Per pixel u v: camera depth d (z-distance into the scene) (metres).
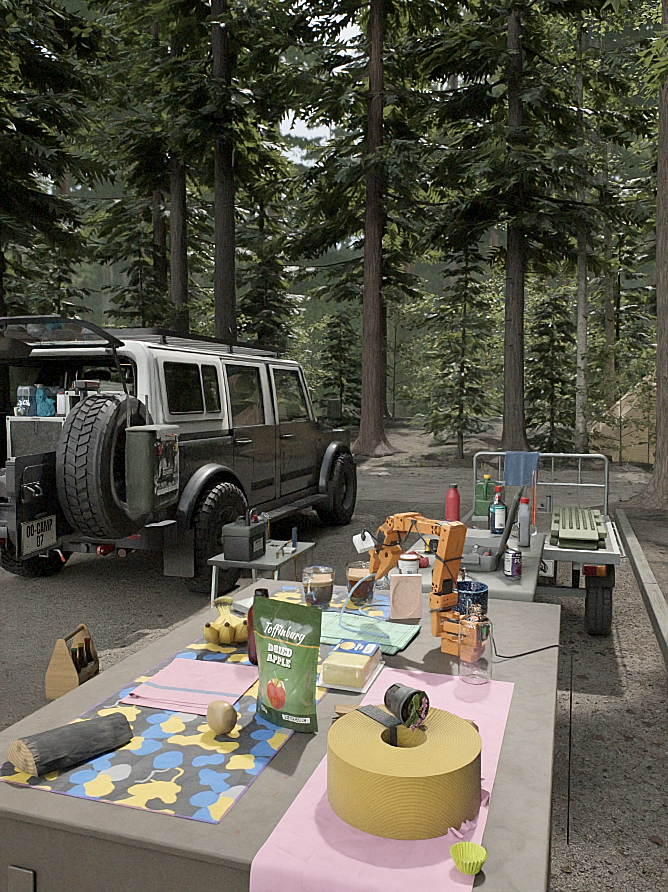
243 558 4.229
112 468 3.754
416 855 0.796
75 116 11.306
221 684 1.255
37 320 4.206
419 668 1.344
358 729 0.933
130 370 6.764
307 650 1.078
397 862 0.784
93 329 4.302
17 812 0.881
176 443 4.063
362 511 9.077
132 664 1.362
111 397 3.831
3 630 4.456
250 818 0.866
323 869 0.767
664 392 9.443
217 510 5.115
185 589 5.406
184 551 4.842
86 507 3.639
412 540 7.256
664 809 2.534
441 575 1.424
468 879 0.755
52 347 4.776
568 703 3.408
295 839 0.824
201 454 5.189
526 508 3.392
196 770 0.976
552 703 1.192
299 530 7.787
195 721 1.122
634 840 2.357
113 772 0.970
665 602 4.686
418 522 1.473
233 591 5.353
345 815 0.855
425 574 2.857
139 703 1.183
